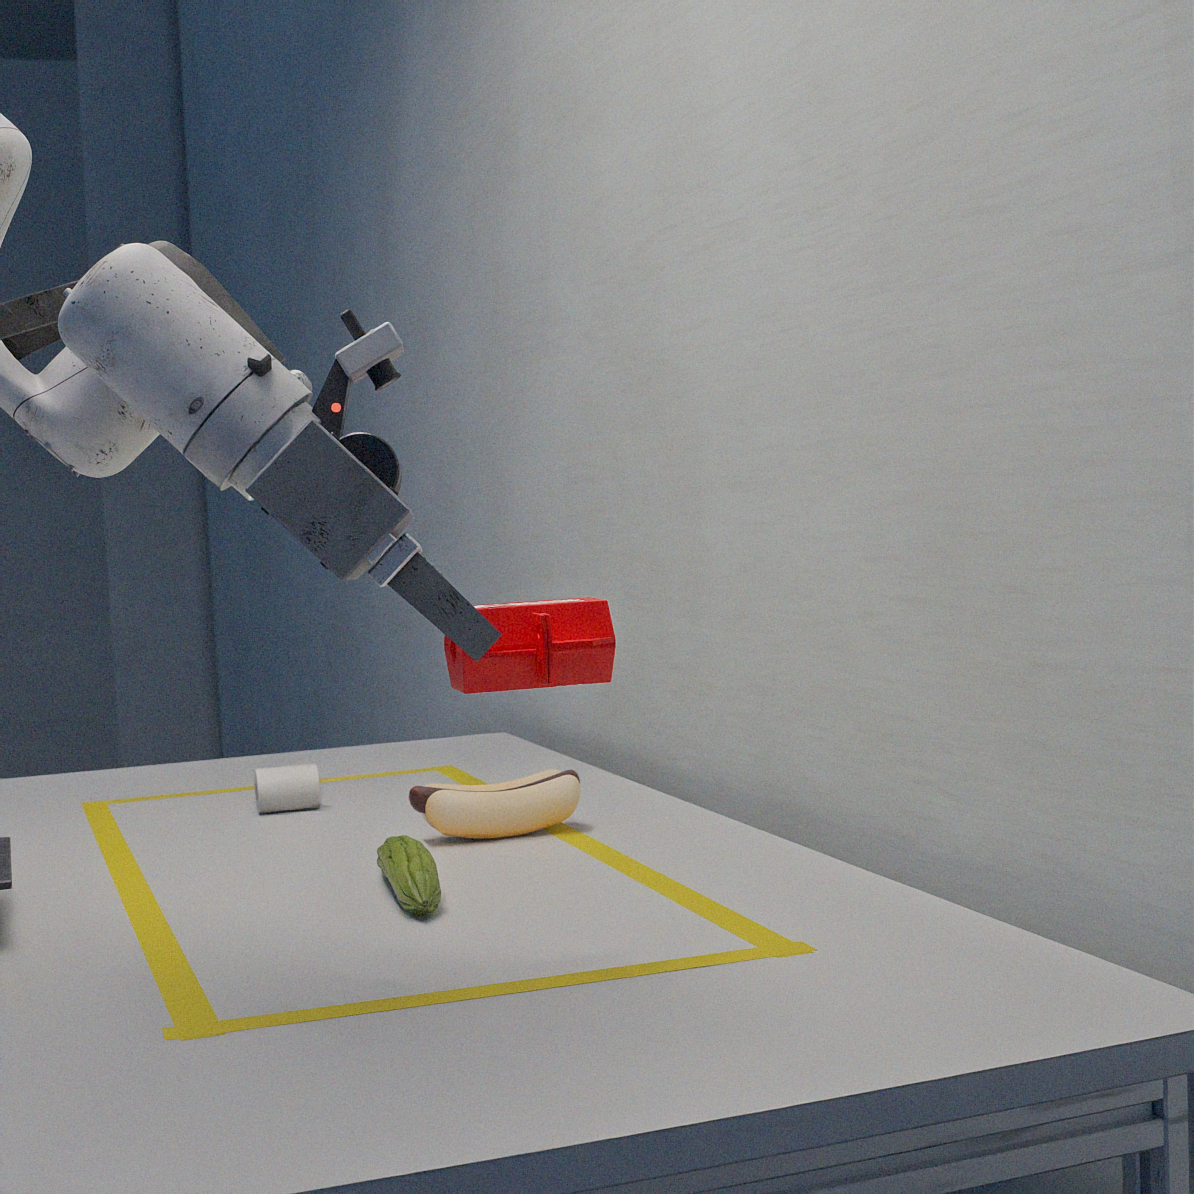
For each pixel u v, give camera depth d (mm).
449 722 2571
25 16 4832
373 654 3033
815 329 1395
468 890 1262
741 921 1125
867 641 1349
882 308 1292
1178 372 981
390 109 2665
